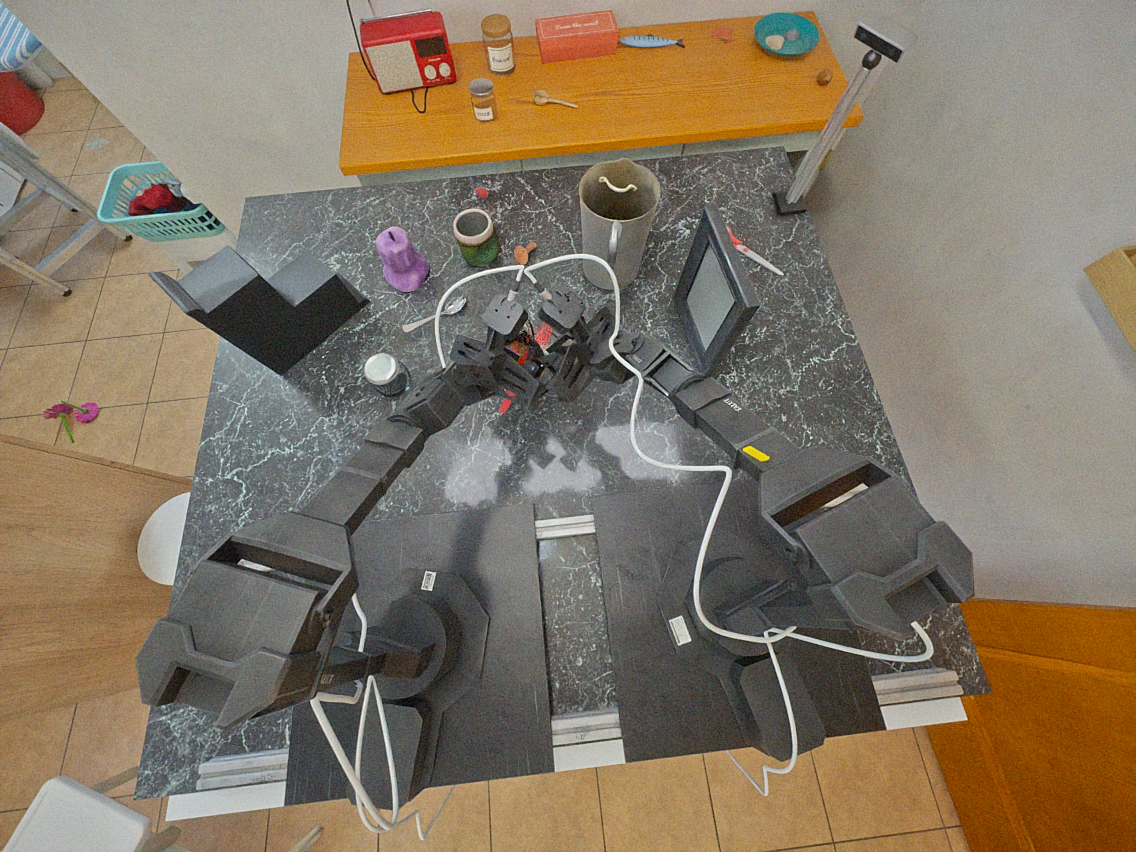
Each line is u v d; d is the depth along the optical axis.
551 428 0.830
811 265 0.947
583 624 0.714
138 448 1.713
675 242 0.974
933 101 1.261
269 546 0.324
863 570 0.291
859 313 1.653
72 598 1.084
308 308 0.821
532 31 1.216
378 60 1.052
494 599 0.696
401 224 1.004
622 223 0.740
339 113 1.363
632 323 0.905
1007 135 1.076
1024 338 1.088
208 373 1.820
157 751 0.664
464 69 1.166
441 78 1.119
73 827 0.795
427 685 0.588
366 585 0.706
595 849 1.272
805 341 0.885
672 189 1.027
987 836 1.188
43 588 1.027
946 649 0.694
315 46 1.193
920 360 1.403
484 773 0.618
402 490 0.794
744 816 1.292
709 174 1.041
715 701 0.643
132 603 1.228
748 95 1.115
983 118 1.128
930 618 0.709
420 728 0.592
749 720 0.619
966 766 1.223
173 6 1.082
